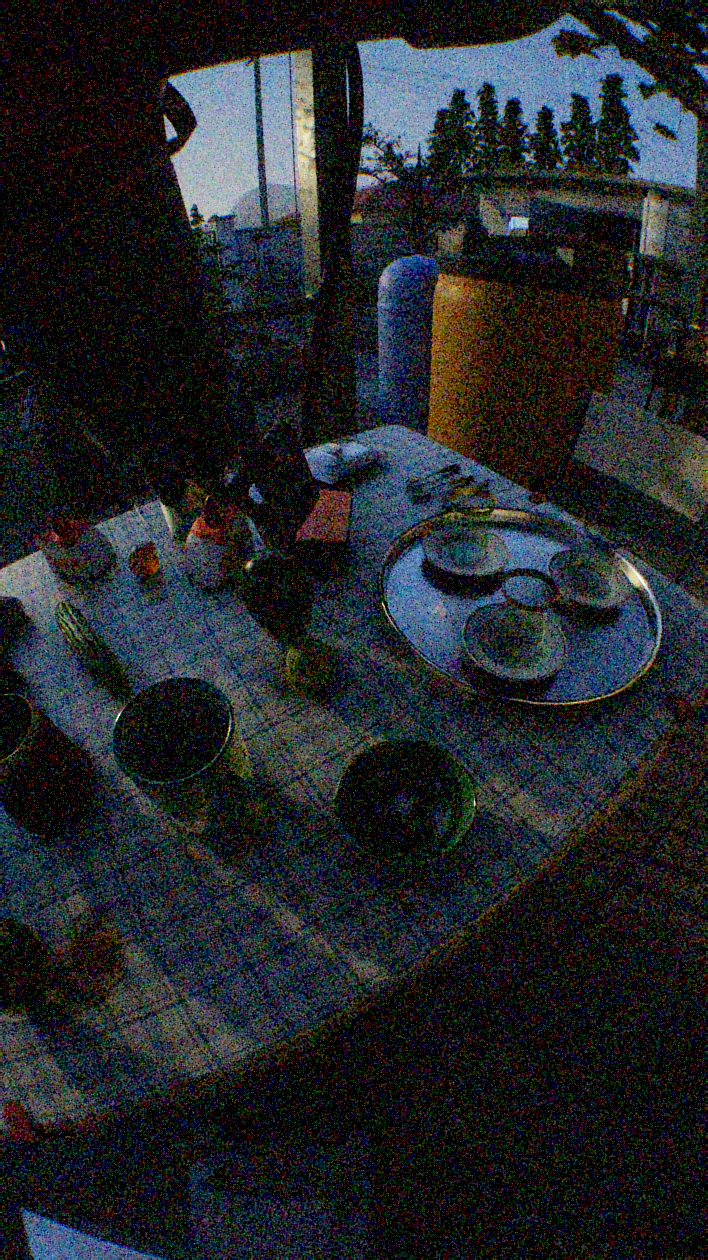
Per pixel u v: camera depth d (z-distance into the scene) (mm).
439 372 2099
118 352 128
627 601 536
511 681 457
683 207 3035
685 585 1694
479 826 356
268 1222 269
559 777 382
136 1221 315
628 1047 635
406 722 431
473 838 349
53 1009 233
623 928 847
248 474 202
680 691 438
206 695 336
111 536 671
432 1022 749
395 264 2171
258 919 306
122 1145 480
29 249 80
